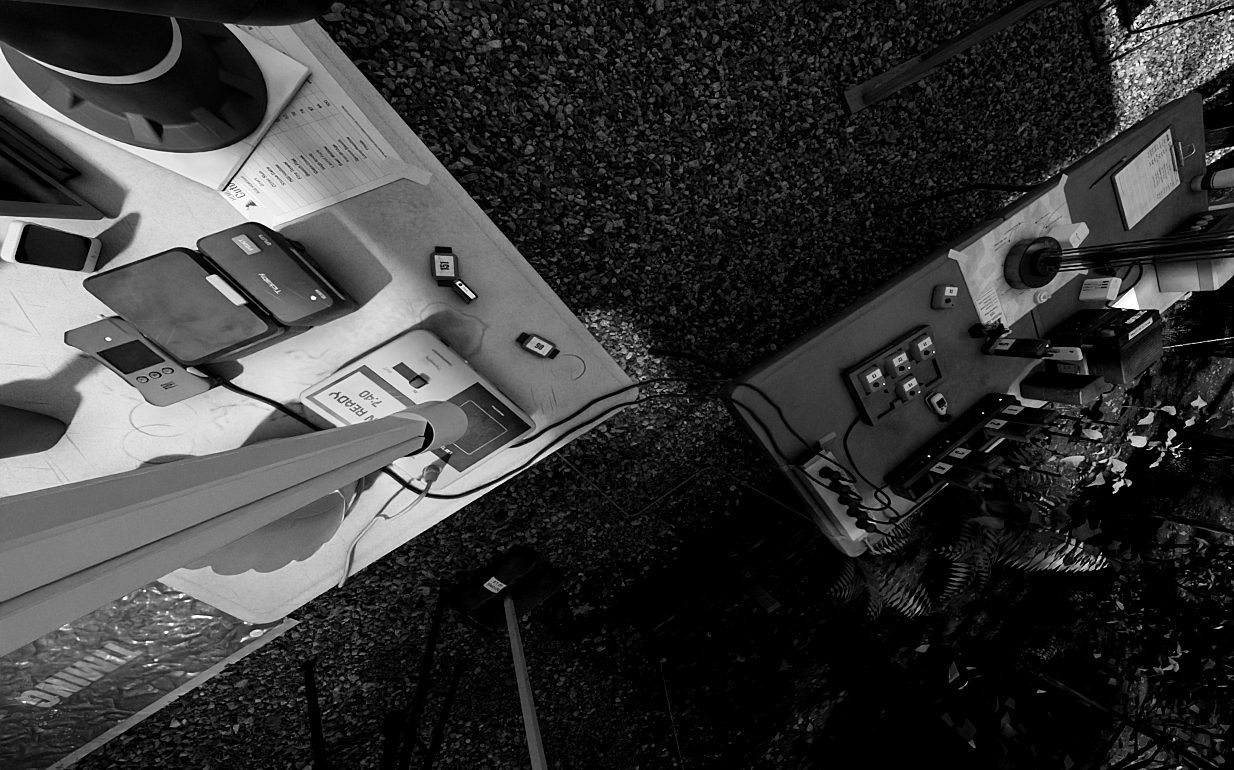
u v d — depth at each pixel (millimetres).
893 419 970
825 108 1566
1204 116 2105
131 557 81
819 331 848
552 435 685
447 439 299
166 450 513
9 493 473
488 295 603
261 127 470
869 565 2147
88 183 440
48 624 67
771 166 1540
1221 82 2437
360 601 1372
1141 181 1093
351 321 551
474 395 553
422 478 555
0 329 442
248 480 111
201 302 415
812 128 1554
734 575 1586
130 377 451
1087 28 1936
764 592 1755
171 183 462
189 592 556
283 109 478
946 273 923
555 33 1205
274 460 128
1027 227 982
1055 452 2500
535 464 1476
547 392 666
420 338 516
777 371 820
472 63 1152
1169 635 2319
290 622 1305
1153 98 2224
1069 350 1025
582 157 1303
